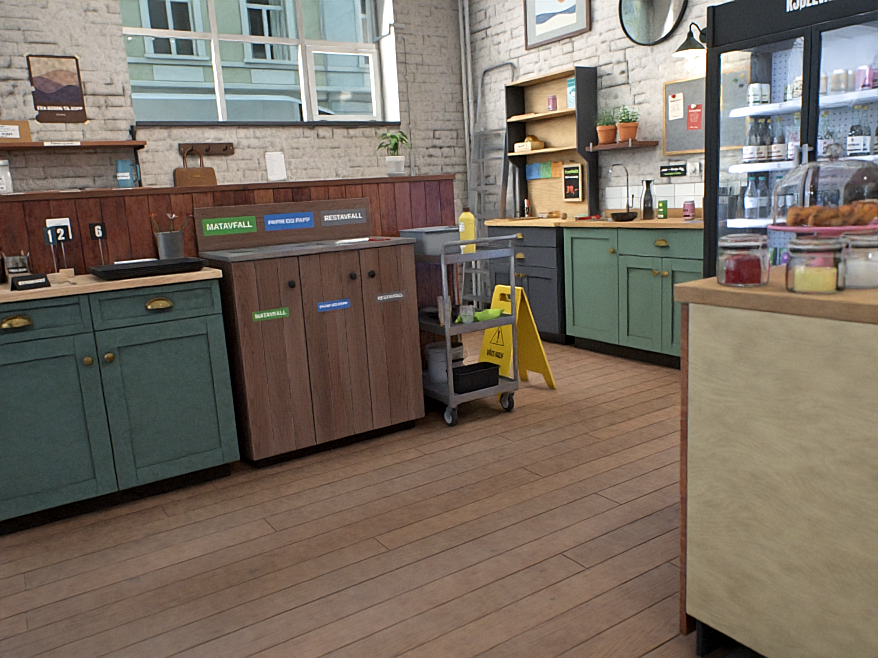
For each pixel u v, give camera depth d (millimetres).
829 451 1392
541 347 4024
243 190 3362
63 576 2325
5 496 2582
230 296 2986
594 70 5001
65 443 2669
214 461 2984
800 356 1412
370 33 6177
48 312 2581
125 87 4826
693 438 1665
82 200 2996
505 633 1891
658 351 4391
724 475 1608
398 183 3811
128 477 2802
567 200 5394
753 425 1525
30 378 2577
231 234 3334
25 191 4590
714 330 1570
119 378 2736
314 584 2186
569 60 5227
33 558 2457
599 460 3023
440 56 6138
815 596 1466
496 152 6102
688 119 4439
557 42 5304
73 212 2983
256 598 2128
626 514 2521
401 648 1855
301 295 3110
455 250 3675
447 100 6235
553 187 5548
